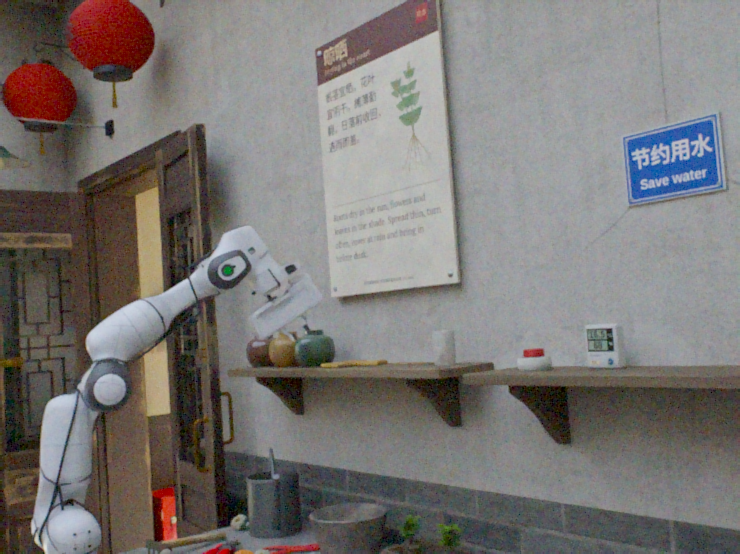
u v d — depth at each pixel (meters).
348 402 2.283
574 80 1.675
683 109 1.490
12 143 3.862
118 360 1.836
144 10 3.293
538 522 1.767
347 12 2.260
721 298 1.440
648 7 1.542
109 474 3.760
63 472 1.783
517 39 1.791
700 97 1.465
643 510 1.567
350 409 2.277
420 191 2.000
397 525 2.129
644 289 1.558
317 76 2.327
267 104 2.587
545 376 1.509
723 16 1.429
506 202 1.822
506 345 1.829
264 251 2.033
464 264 1.926
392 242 2.084
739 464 1.419
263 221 2.616
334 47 2.262
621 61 1.589
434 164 1.960
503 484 1.842
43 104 3.545
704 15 1.456
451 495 1.973
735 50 1.414
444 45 1.967
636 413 1.575
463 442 1.938
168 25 3.126
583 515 1.675
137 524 3.837
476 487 1.907
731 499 1.431
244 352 2.721
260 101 2.619
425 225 1.988
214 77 2.852
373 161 2.138
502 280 1.835
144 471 3.882
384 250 2.109
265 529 2.257
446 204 1.930
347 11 2.260
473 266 1.904
